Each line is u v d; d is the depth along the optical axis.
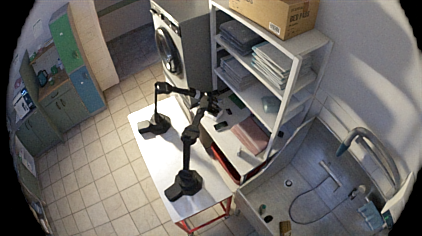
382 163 0.888
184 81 1.822
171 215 1.395
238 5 1.122
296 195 1.771
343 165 1.323
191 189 1.502
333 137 1.331
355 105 1.081
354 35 0.883
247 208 1.506
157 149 1.724
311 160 1.663
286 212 1.680
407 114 0.705
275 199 1.764
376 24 0.711
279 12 0.907
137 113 1.948
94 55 2.870
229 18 1.553
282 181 1.866
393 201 0.708
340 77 1.109
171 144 1.753
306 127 1.446
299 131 1.395
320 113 1.397
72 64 2.285
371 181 1.082
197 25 1.443
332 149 1.382
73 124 2.839
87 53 2.763
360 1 0.727
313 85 1.348
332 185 1.512
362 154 1.144
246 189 1.655
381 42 0.735
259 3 0.981
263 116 1.458
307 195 1.760
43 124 2.287
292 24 0.939
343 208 1.451
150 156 1.685
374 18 0.703
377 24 0.704
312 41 1.006
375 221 0.980
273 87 1.191
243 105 1.976
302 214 1.651
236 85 1.594
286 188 1.821
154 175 1.585
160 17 1.544
